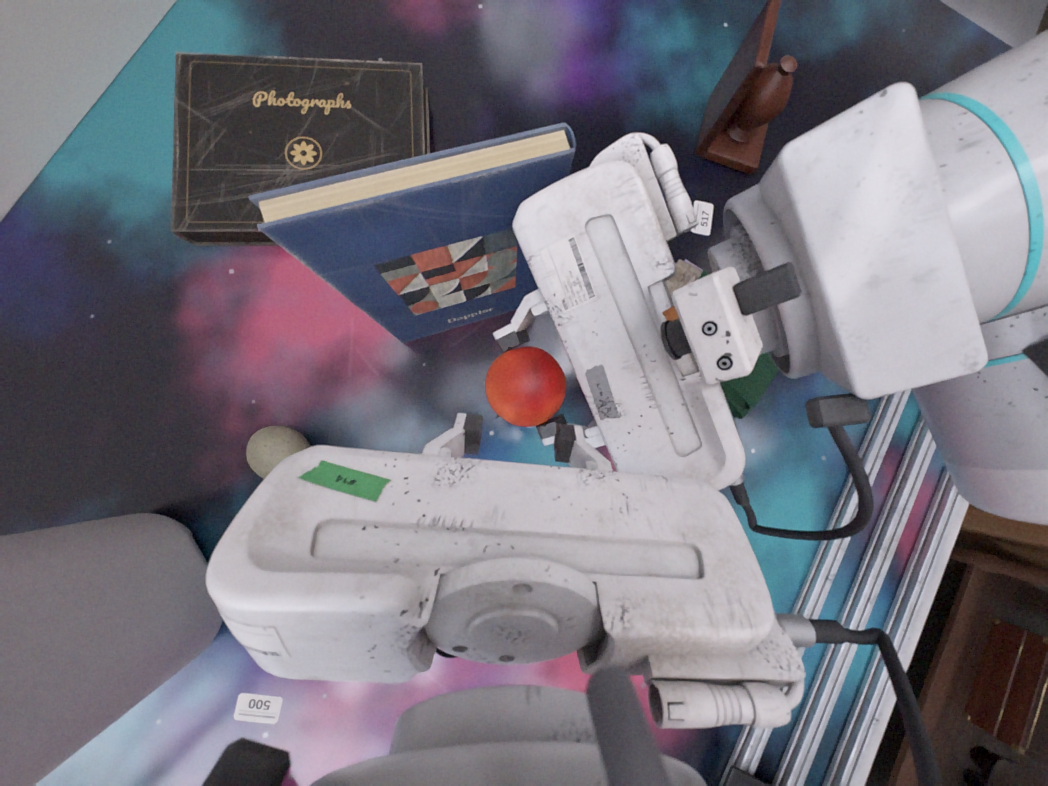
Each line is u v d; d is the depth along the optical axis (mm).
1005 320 180
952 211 119
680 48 542
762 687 115
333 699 426
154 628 329
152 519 393
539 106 512
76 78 431
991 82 120
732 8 556
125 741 403
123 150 454
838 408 137
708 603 122
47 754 243
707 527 150
